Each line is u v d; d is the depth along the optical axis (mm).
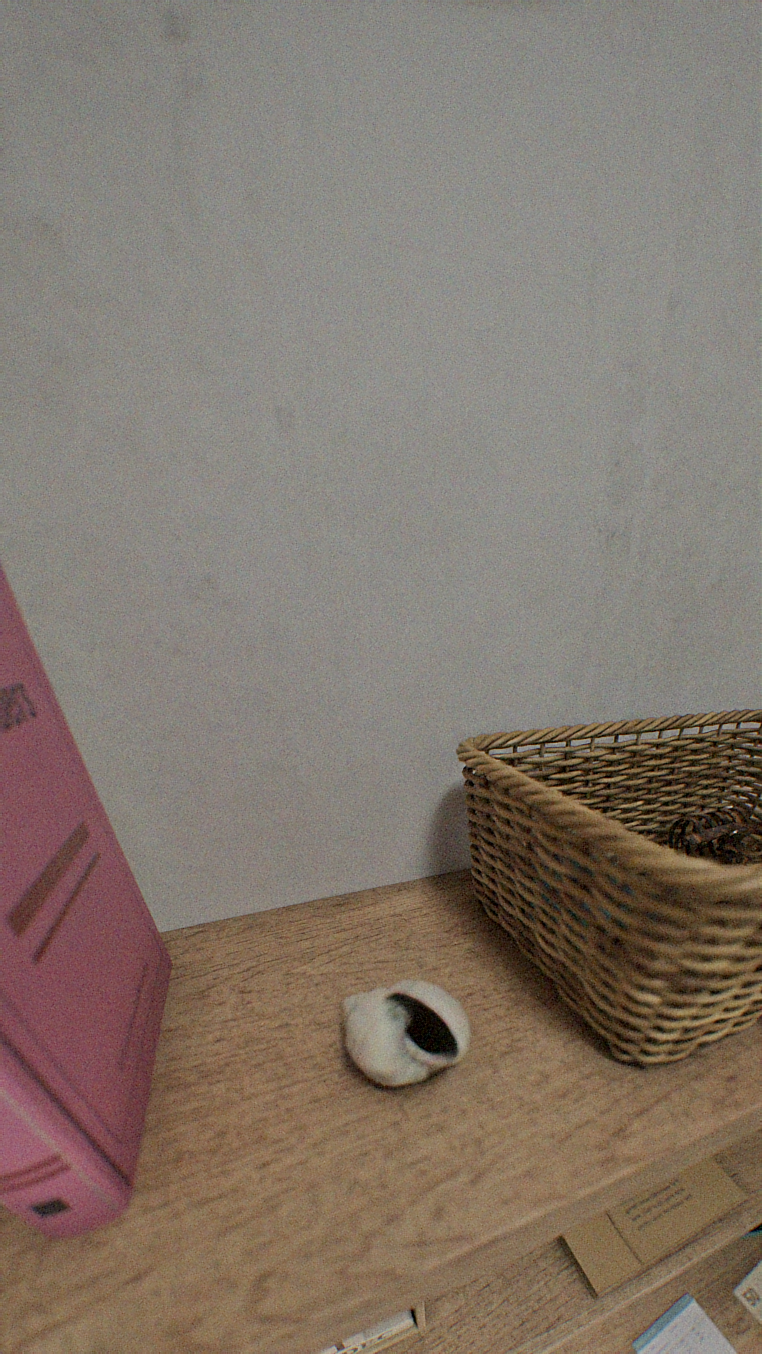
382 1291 144
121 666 232
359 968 279
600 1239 457
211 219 163
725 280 230
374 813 330
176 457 198
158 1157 181
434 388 216
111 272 162
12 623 168
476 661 298
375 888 361
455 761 331
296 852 324
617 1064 215
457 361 214
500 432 236
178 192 156
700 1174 507
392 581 256
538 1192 168
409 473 232
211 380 188
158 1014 241
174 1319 137
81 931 176
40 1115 128
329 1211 164
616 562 295
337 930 314
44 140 139
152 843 285
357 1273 147
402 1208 164
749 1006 208
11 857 140
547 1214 163
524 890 249
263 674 258
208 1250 153
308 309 187
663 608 326
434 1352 395
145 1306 140
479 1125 191
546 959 250
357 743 299
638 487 275
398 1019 194
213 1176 175
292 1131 191
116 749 251
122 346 174
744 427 277
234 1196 169
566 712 343
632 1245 451
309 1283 145
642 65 175
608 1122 191
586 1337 725
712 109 190
